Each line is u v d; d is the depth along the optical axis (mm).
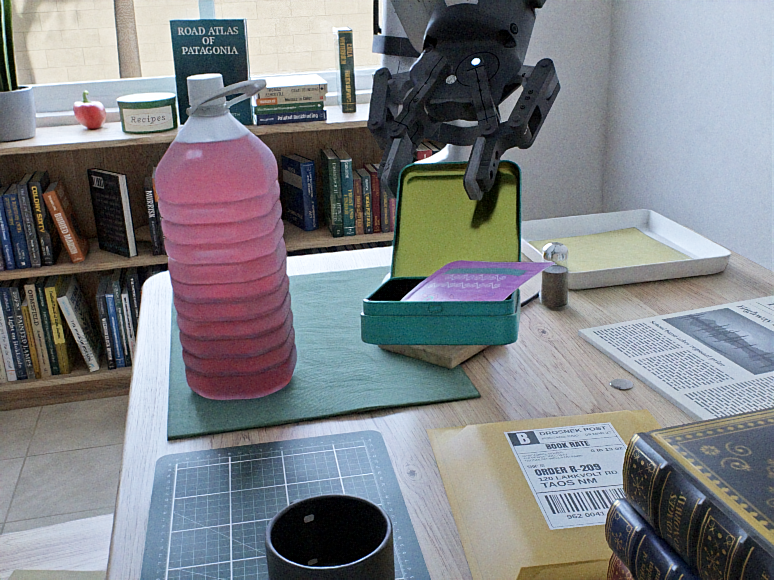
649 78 2699
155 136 2424
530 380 980
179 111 2532
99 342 2757
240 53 2451
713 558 451
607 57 2945
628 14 2783
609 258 1338
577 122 3001
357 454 844
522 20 626
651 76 2686
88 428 2480
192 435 892
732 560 437
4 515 2098
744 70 2228
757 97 2188
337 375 1008
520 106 583
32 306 2543
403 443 865
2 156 2626
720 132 2361
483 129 585
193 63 2478
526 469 762
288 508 645
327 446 860
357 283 1289
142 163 2717
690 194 2543
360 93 2819
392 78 654
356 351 1068
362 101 2826
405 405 931
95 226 2753
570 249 1386
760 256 2249
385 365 1027
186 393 978
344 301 1226
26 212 2446
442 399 940
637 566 521
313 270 1360
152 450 872
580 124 3006
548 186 3059
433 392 956
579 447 792
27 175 2542
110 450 2361
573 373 992
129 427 918
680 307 1160
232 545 720
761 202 2220
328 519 663
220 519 754
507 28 614
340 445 861
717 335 1055
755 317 1101
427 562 693
